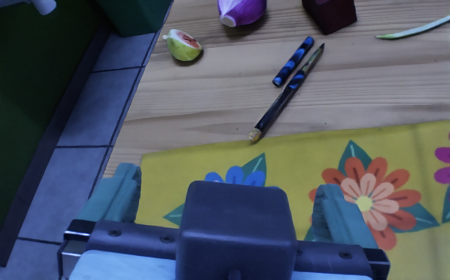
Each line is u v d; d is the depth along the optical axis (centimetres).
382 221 44.4
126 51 204.9
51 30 180.6
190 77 65.8
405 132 49.3
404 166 47.0
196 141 58.5
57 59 184.6
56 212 162.4
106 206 19.4
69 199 164.0
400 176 46.5
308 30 64.0
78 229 17.2
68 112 190.4
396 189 45.8
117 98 187.7
